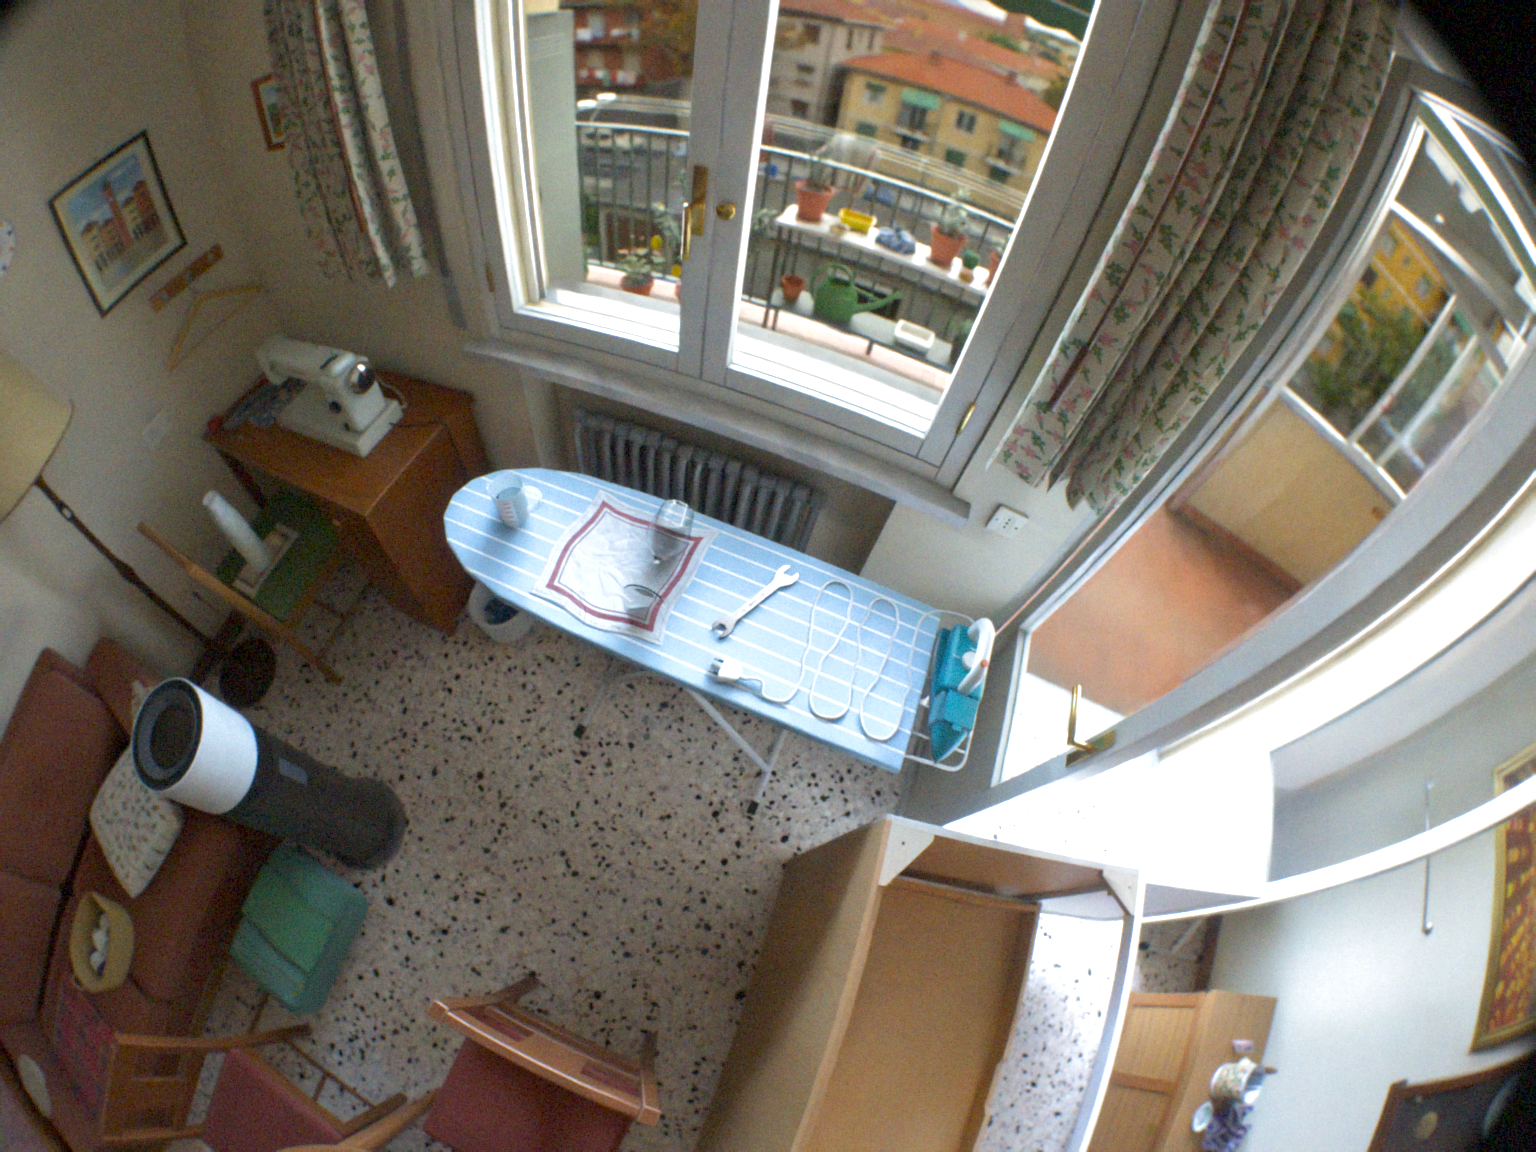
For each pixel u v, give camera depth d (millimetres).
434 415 1461
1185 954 1497
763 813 1771
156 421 1224
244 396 1503
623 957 1531
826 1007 828
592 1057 959
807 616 1124
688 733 1880
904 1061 1077
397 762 1744
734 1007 1479
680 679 1046
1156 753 1929
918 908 1265
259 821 1017
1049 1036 1416
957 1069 1061
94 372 917
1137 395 701
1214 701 555
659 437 1499
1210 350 556
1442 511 212
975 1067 1062
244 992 1273
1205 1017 1012
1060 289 735
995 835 1765
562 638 2005
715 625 1093
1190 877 1379
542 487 1230
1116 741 756
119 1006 810
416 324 1367
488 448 1754
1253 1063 853
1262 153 294
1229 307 496
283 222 1134
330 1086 1183
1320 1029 736
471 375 1477
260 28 549
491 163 894
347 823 1355
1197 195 400
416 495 1475
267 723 1745
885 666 1085
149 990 884
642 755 1834
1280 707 1301
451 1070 963
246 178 996
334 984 1329
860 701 1048
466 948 1492
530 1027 977
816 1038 802
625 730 1869
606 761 1815
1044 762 969
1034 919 1192
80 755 1008
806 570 1174
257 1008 1241
